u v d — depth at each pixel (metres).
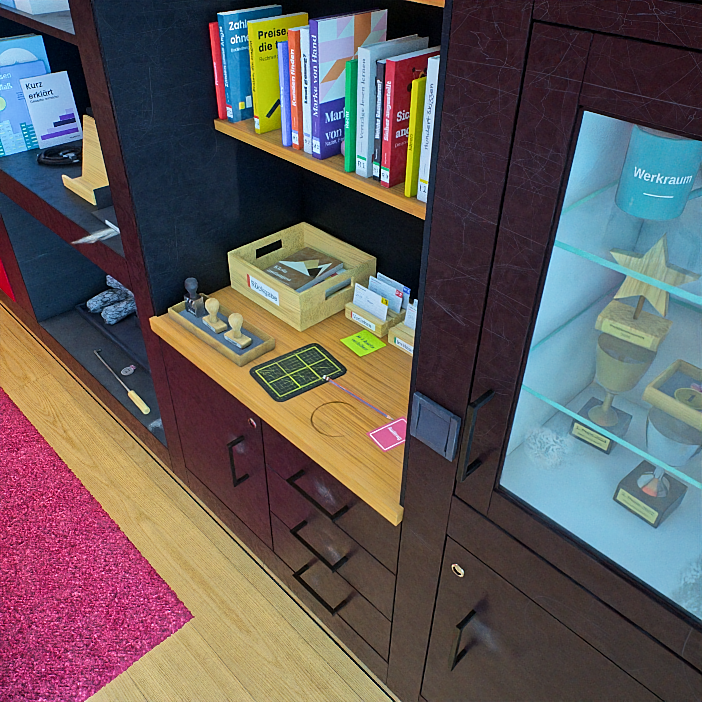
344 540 1.333
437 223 0.780
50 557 2.083
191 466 1.845
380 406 1.318
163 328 1.520
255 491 1.573
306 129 1.246
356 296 1.539
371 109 1.108
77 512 2.226
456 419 0.898
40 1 1.411
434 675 1.297
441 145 0.726
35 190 1.839
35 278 2.350
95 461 2.433
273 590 2.021
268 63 1.288
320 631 1.917
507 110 0.648
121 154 1.321
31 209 1.904
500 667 1.105
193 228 1.513
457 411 0.900
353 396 1.334
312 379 1.377
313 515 1.390
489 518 0.952
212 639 1.893
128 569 2.058
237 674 1.814
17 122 2.023
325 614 1.580
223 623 1.933
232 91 1.365
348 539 1.317
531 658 1.026
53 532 2.166
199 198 1.488
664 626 0.792
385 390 1.357
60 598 1.972
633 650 0.848
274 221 1.683
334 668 1.831
